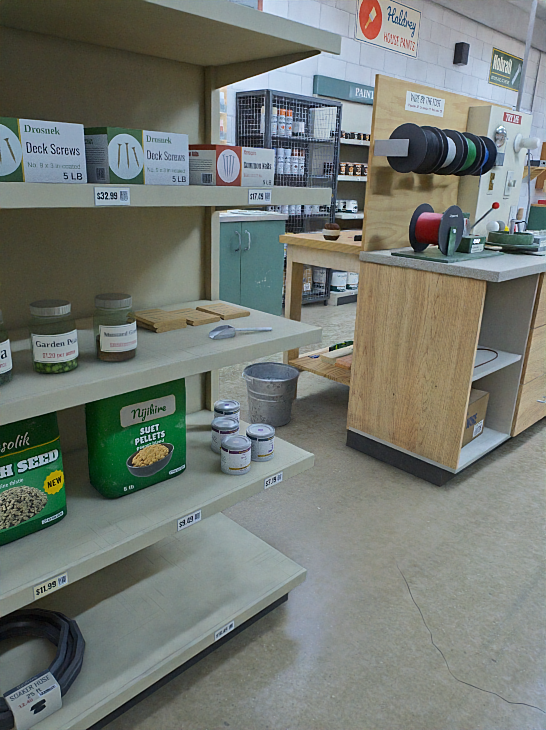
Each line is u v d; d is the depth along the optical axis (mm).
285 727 1275
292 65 4914
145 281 1460
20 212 1200
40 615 1311
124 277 1414
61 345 968
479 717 1318
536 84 8228
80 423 1430
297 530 1986
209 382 1679
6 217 1183
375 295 2331
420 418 2294
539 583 1769
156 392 1224
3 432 1010
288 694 1357
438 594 1705
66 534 1106
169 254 1491
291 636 1528
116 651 1286
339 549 1893
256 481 1324
